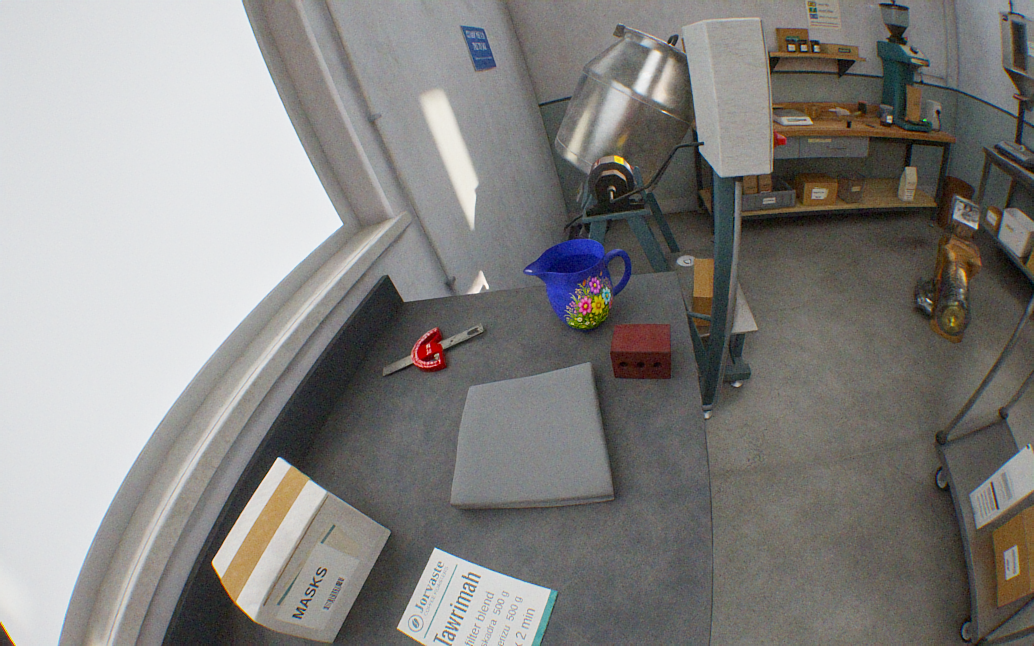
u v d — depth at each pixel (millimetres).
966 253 709
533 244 1821
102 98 209
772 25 1439
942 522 445
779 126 1545
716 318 914
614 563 264
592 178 929
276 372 451
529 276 1712
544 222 2070
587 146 1008
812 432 984
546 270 500
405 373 575
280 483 295
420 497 378
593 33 1836
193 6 315
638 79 835
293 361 505
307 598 226
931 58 940
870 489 714
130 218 309
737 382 1271
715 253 810
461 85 1159
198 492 288
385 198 767
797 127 1478
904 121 1164
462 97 1163
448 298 727
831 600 530
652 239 961
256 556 224
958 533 368
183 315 409
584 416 385
